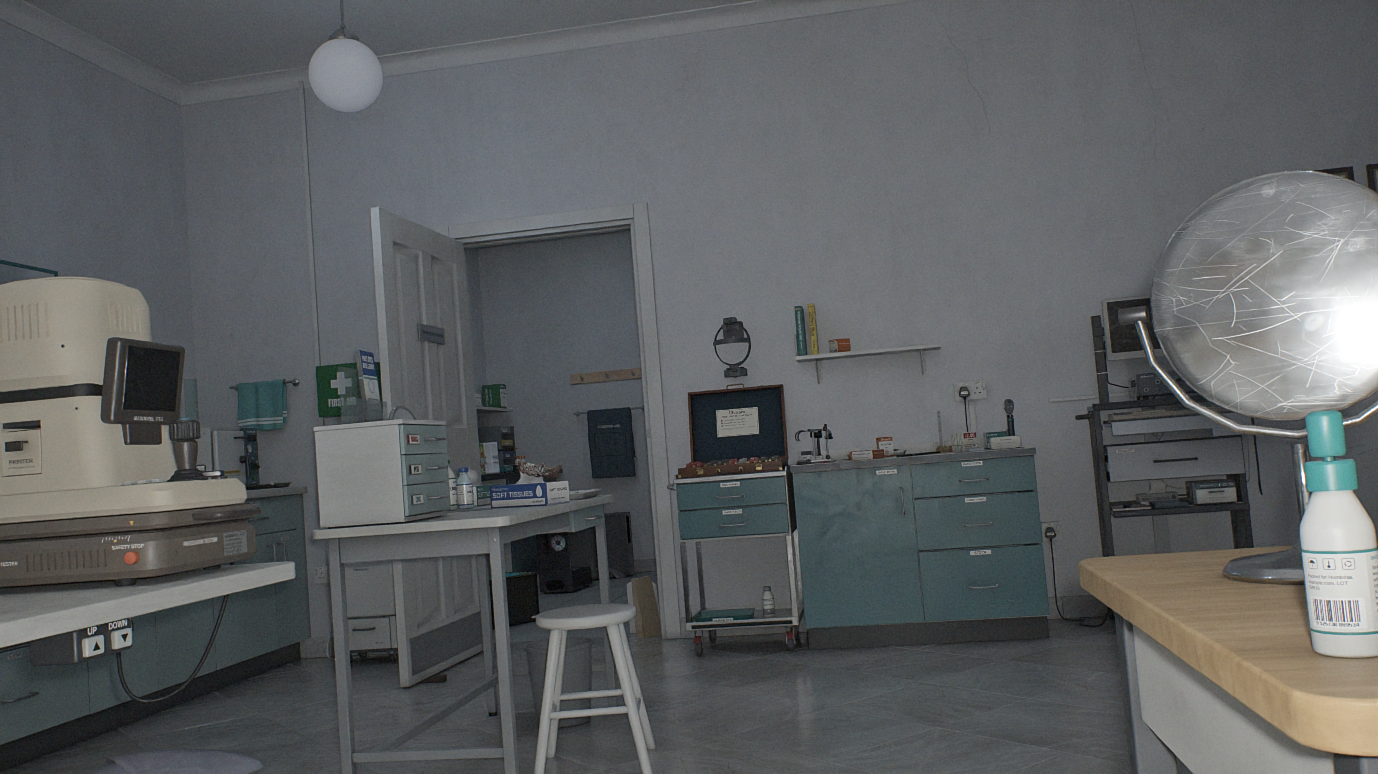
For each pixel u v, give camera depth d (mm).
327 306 5803
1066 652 4336
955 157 5298
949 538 4678
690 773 3095
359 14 5208
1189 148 5121
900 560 4707
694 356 5464
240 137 5932
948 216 5290
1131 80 5179
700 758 3239
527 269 9030
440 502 3152
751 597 5362
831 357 5219
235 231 5911
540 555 7745
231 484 1711
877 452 4793
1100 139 5190
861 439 5310
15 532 1565
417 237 5149
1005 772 2876
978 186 5273
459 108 5731
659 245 5520
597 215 5564
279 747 3796
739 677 4357
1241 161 5081
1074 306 5174
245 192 5912
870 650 4701
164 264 5735
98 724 4236
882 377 5307
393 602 5349
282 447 5808
